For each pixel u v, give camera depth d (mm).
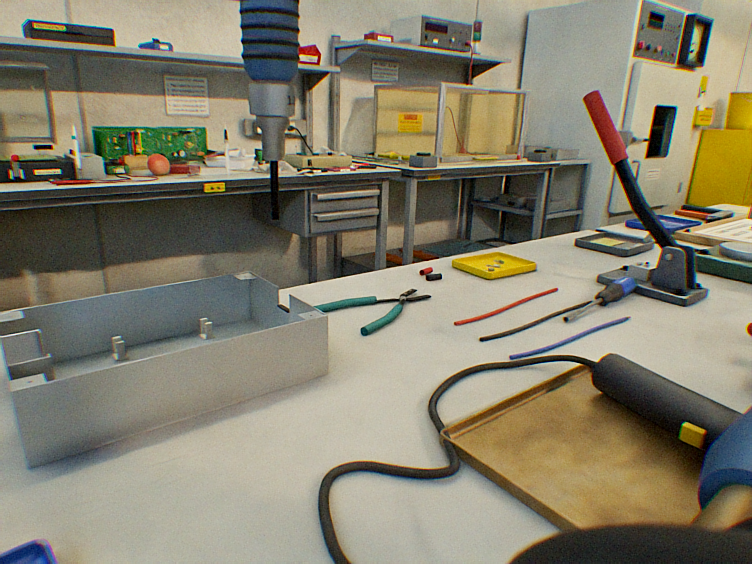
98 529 312
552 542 91
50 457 367
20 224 2199
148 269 2583
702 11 4006
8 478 351
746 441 308
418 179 2555
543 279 830
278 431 414
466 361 543
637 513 336
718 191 4548
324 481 349
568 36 3492
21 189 1534
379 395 472
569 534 88
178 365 409
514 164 2910
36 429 357
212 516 325
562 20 3505
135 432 402
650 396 419
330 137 3018
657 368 541
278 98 316
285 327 462
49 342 500
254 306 618
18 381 357
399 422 431
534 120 3811
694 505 344
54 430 364
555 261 939
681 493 355
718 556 66
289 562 293
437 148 2642
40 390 351
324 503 329
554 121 3686
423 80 3324
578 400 470
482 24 3504
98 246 2412
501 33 3636
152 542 304
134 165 2097
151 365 395
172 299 564
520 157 3075
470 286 784
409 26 2859
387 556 300
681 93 3636
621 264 934
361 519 327
